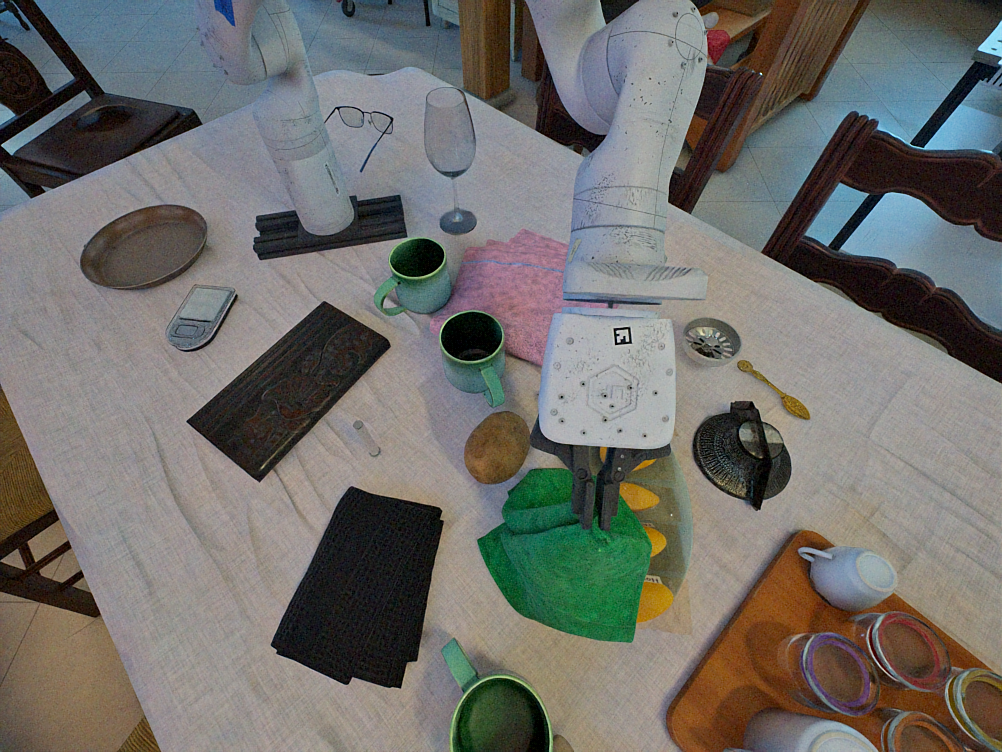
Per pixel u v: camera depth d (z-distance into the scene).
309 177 0.697
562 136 1.095
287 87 0.625
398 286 0.687
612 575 0.414
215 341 0.718
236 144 0.989
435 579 0.530
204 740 0.438
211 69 2.742
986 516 0.555
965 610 0.503
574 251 0.341
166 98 2.574
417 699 0.470
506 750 0.440
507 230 0.840
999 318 1.366
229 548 0.548
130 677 0.463
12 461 0.941
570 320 0.338
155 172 0.935
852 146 0.695
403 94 1.081
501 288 0.729
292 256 0.816
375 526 0.540
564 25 0.322
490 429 0.561
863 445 0.606
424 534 0.537
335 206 0.757
